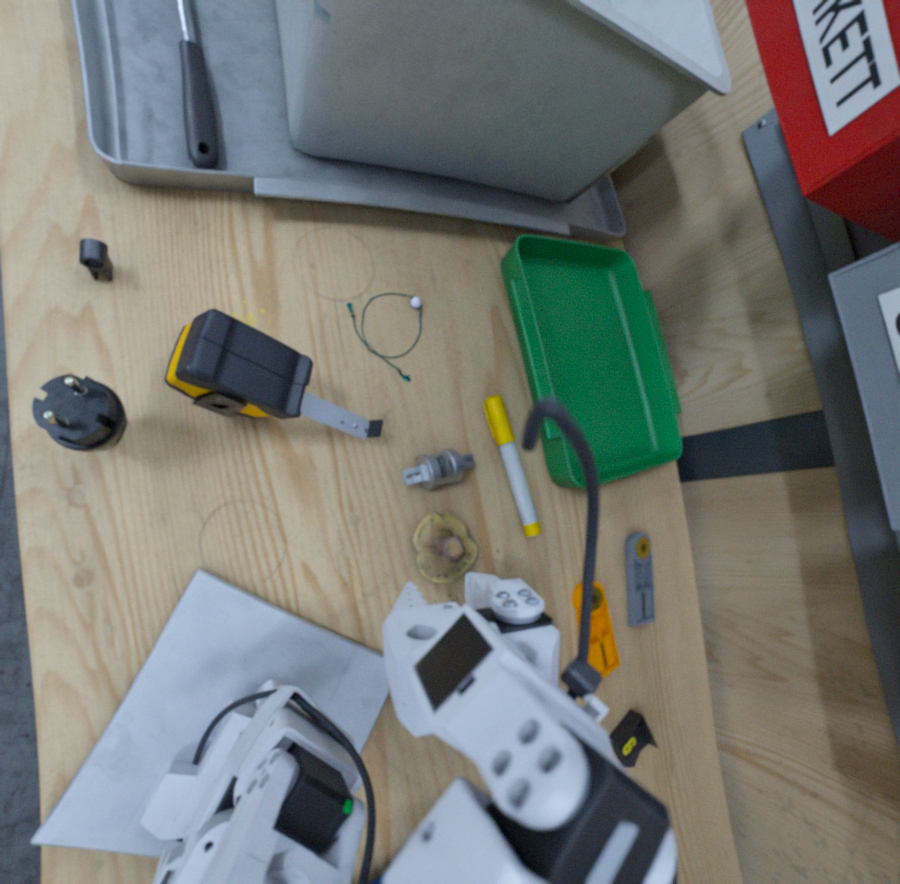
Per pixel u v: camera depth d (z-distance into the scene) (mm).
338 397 346
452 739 109
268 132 345
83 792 219
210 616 267
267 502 308
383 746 315
